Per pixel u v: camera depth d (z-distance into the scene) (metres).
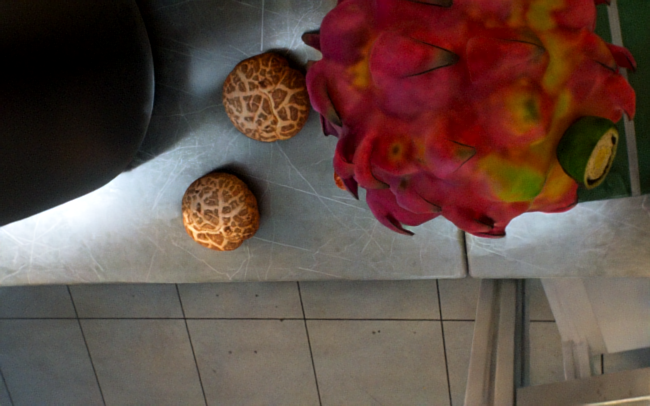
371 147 0.221
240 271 0.391
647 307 0.995
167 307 1.585
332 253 0.368
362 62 0.229
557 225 0.326
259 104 0.324
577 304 1.131
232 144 0.361
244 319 1.534
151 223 0.396
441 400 1.460
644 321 1.004
